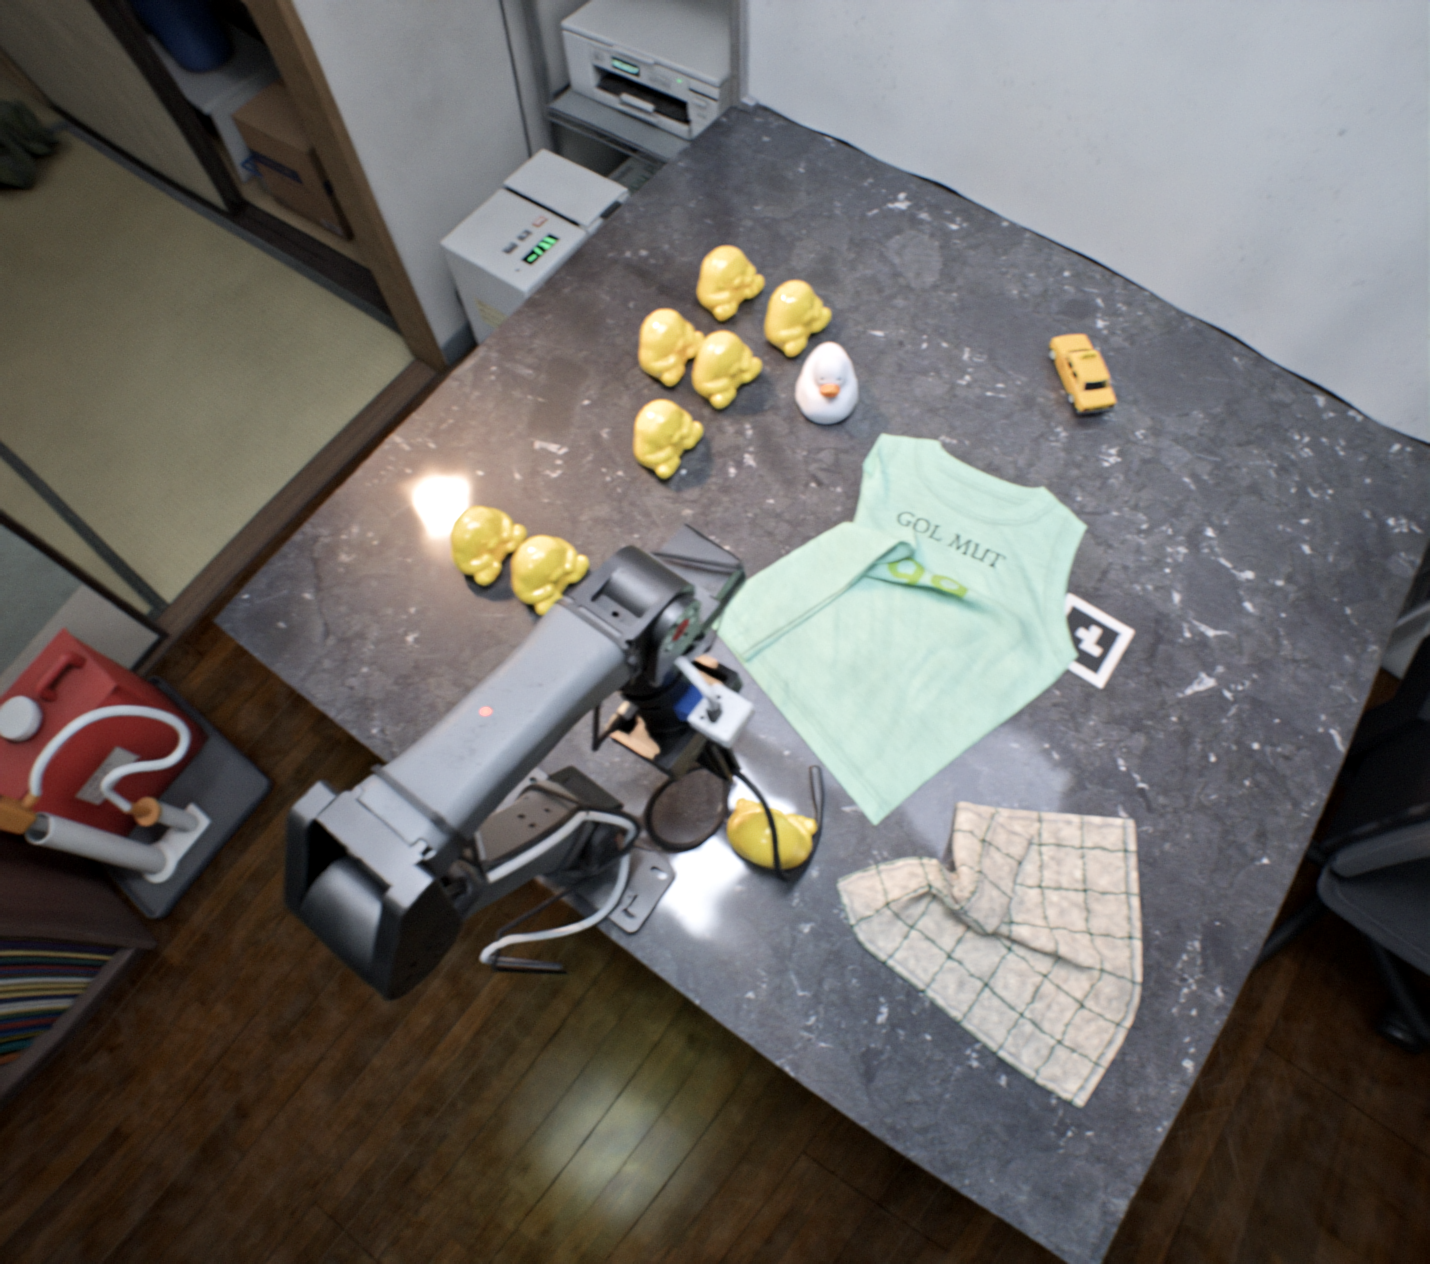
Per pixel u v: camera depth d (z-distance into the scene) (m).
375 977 0.470
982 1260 1.313
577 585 0.965
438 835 0.450
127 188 2.346
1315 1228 1.319
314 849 0.488
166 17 2.007
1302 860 1.532
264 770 1.675
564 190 1.667
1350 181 0.847
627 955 1.525
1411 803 0.910
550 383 1.070
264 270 2.176
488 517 0.930
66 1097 1.450
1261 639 0.912
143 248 2.245
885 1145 1.394
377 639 0.949
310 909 0.483
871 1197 1.363
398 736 0.907
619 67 1.627
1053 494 0.987
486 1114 1.434
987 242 1.134
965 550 0.962
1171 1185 1.340
